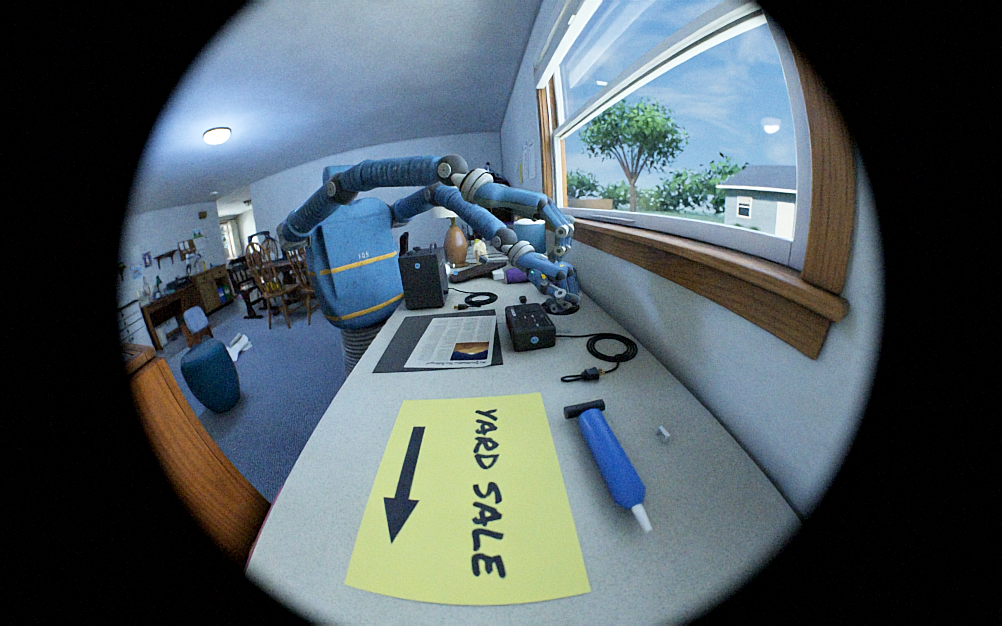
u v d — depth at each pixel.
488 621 0.119
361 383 0.518
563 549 0.199
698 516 0.189
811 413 0.156
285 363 1.783
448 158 0.544
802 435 0.161
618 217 0.778
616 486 0.244
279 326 2.531
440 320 0.818
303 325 2.549
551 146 1.338
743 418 0.286
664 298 0.528
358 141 3.035
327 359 1.877
